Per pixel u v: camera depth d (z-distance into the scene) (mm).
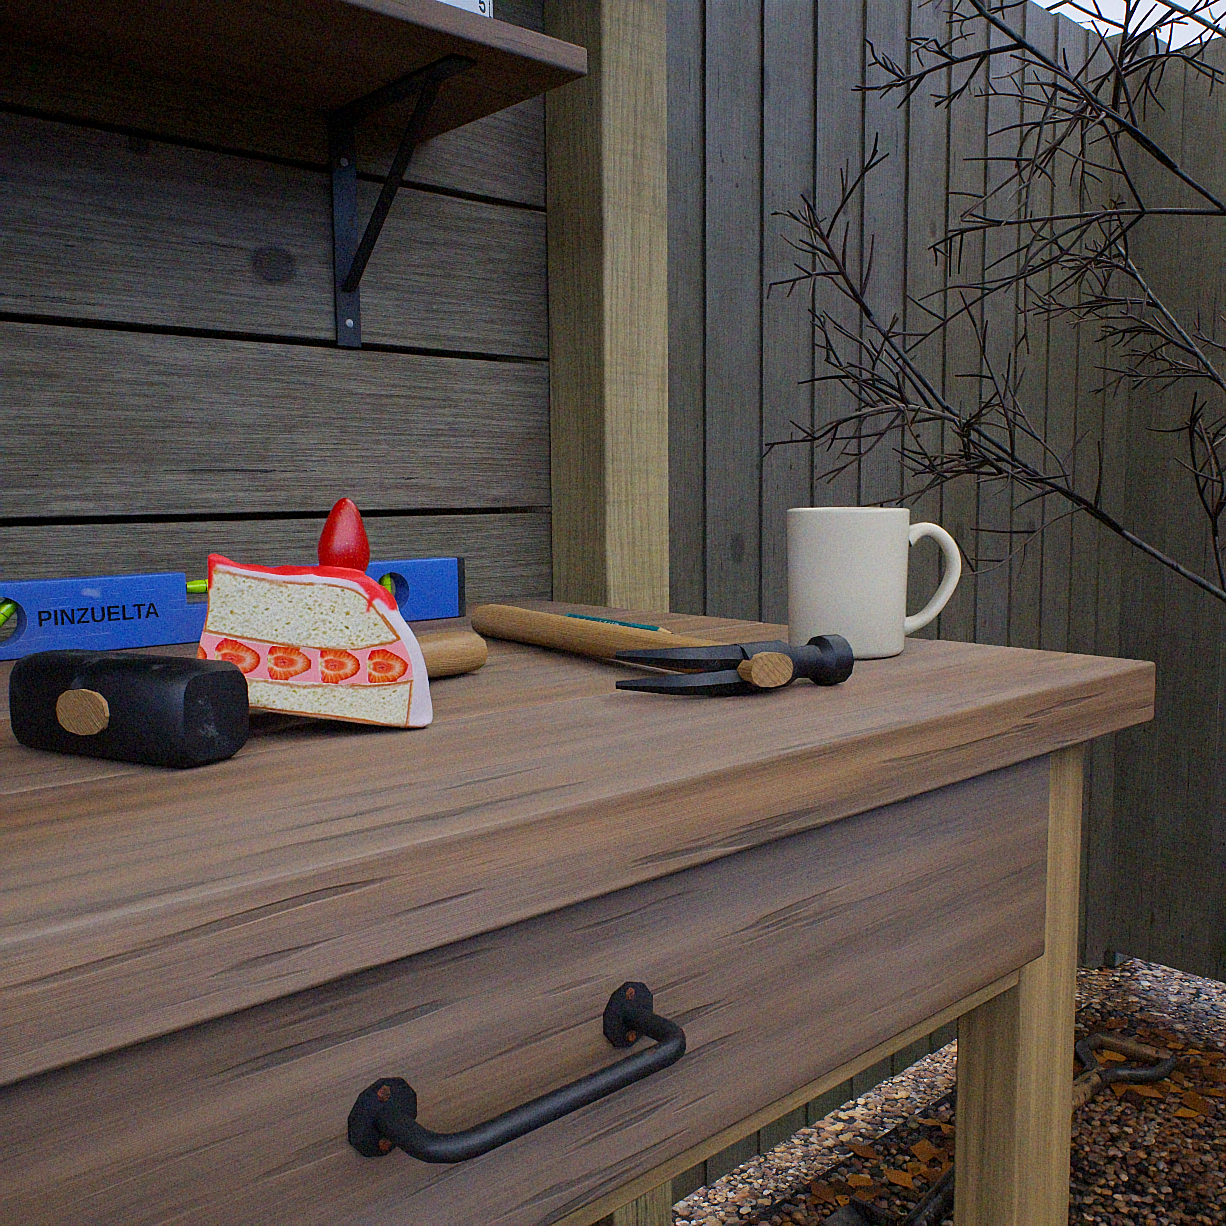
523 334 1194
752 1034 514
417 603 999
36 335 887
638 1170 472
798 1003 535
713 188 1477
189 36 855
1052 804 719
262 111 993
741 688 620
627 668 730
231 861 353
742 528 1564
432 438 1130
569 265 1177
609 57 1125
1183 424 2224
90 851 365
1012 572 2039
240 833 382
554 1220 443
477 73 936
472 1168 414
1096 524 2248
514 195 1174
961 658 755
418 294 1108
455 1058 406
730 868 496
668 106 1417
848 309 1684
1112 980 2361
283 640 515
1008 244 1961
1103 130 2151
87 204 904
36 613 795
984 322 1921
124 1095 329
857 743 527
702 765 470
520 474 1204
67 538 912
